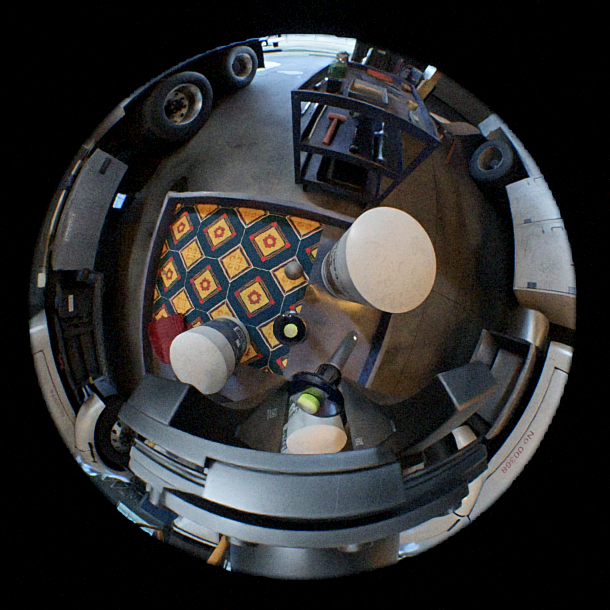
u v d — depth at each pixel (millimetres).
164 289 315
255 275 316
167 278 313
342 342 175
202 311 322
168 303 319
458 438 565
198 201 284
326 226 308
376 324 331
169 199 258
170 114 466
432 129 248
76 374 378
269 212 302
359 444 74
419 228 136
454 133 482
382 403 55
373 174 910
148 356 317
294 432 199
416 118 251
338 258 174
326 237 311
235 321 306
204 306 320
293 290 320
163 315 322
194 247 307
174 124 572
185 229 301
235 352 237
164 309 321
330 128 550
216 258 310
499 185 553
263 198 263
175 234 301
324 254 315
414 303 147
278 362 336
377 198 895
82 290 513
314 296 323
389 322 292
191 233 303
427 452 738
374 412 59
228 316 313
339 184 845
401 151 547
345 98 233
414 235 128
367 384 305
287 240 309
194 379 180
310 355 337
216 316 323
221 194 260
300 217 305
